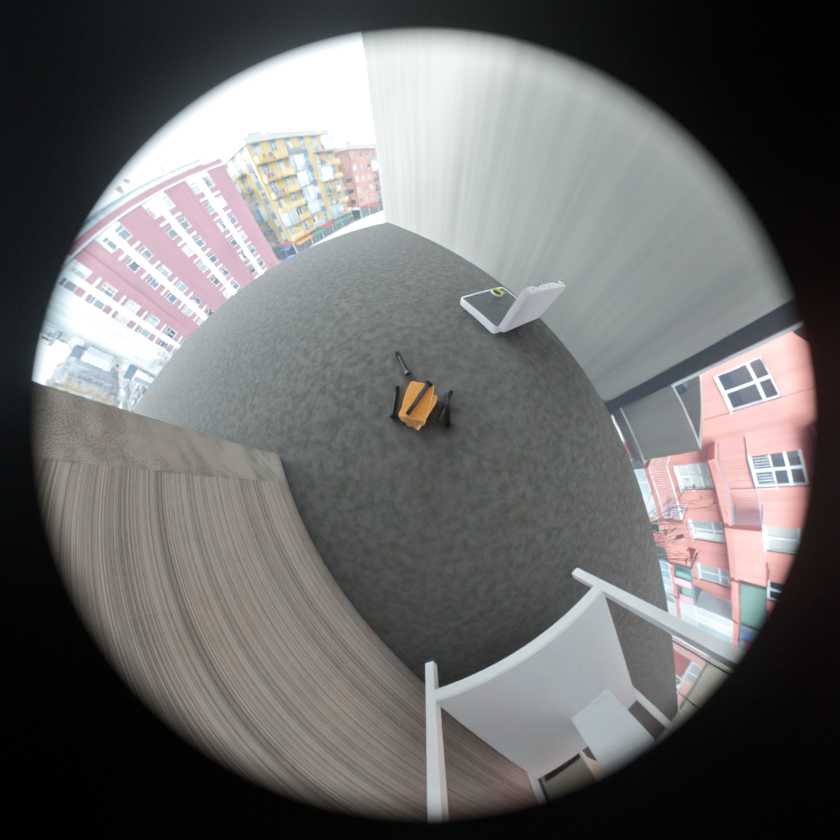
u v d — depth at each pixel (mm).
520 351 902
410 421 695
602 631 263
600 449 742
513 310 688
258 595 239
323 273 1197
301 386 839
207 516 234
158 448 158
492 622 509
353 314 981
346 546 632
